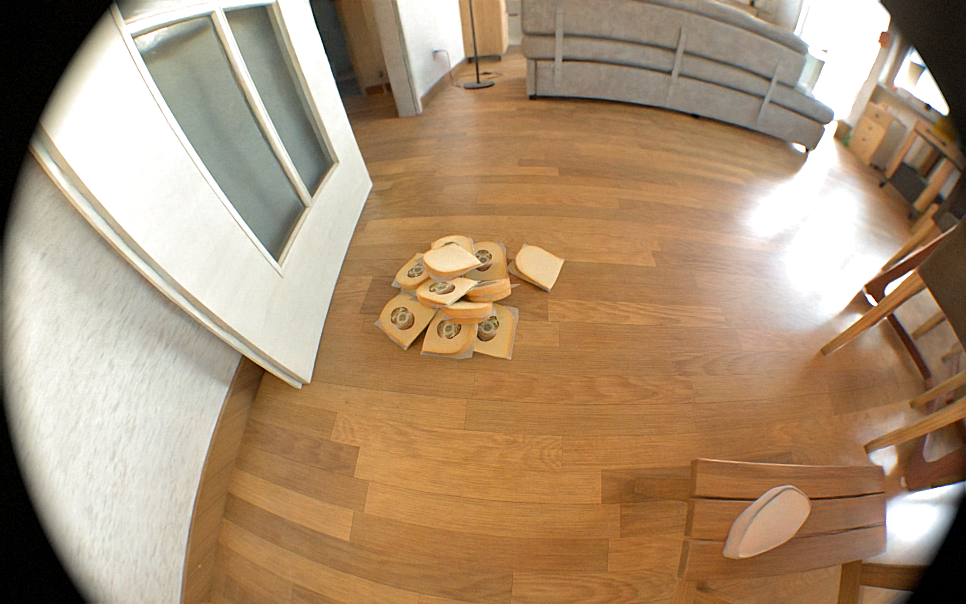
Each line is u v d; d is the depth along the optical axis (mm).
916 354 452
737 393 550
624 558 407
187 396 425
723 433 507
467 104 1609
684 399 560
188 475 393
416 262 777
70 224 165
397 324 678
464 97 1713
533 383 611
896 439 306
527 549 435
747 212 907
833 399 492
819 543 188
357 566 418
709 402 549
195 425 437
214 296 368
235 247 416
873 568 128
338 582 396
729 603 160
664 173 1047
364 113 1759
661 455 504
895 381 462
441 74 1870
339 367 657
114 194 172
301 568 405
